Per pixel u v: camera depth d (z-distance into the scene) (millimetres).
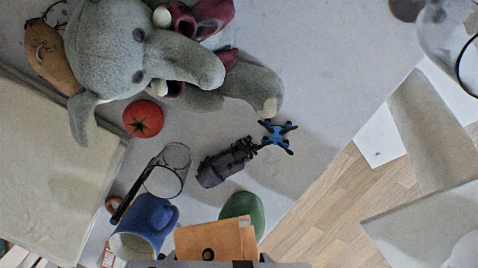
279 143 497
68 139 536
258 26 443
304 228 1606
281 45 450
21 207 637
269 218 601
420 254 621
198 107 433
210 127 529
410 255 625
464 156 715
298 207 1550
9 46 514
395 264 642
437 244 603
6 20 494
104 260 719
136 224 543
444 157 735
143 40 301
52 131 534
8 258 1802
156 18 305
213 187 586
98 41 279
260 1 428
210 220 625
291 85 475
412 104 957
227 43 396
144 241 609
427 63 1147
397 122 995
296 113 495
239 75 438
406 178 1390
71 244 666
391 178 1401
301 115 495
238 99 498
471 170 675
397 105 1023
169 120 534
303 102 485
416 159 817
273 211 591
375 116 1267
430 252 615
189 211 622
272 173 553
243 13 438
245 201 543
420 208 571
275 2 426
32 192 611
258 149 508
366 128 1296
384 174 1397
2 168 593
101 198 590
